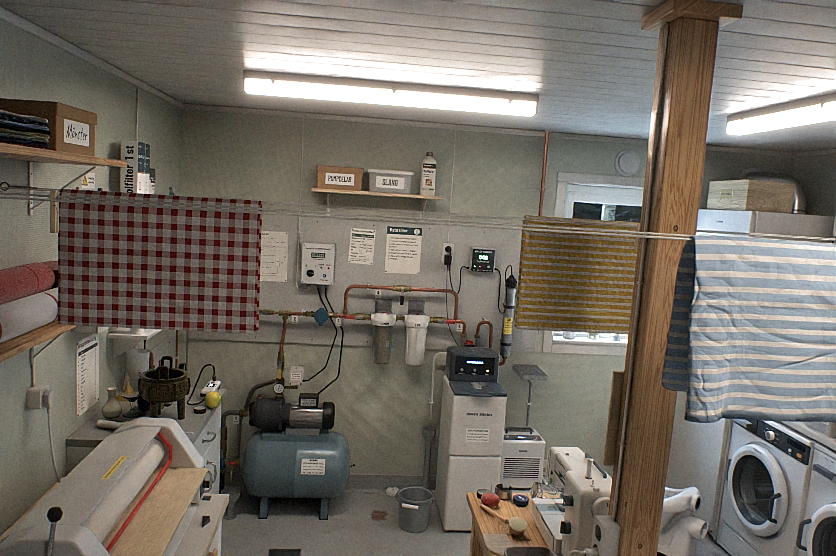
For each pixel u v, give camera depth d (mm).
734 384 1027
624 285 1949
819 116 2227
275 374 3859
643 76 2133
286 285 3781
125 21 1843
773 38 1585
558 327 1944
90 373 2512
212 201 1615
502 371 3999
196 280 1628
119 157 2710
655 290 1447
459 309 3904
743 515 3296
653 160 1453
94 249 1591
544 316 1935
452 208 3836
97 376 2585
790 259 1008
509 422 4047
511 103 2604
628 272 1944
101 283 1604
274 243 3740
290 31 1849
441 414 3825
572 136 3839
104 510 1708
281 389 3573
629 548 1525
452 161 3800
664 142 1416
